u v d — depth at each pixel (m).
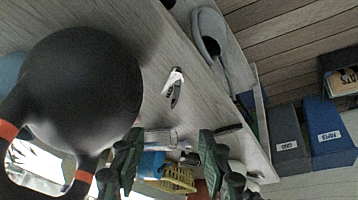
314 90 1.469
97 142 0.252
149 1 0.255
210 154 0.150
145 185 0.845
